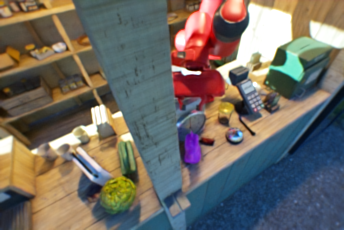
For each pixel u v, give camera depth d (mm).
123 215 655
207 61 545
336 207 1391
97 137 907
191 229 1360
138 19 190
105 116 851
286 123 884
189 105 724
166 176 496
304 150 1735
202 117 786
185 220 1129
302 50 872
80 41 1707
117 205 606
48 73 1960
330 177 1547
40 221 661
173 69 779
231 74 879
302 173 1587
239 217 1391
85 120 2212
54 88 2017
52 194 726
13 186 636
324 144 1764
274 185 1534
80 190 729
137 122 292
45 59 1591
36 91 1703
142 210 662
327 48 868
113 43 192
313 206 1407
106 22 176
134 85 242
